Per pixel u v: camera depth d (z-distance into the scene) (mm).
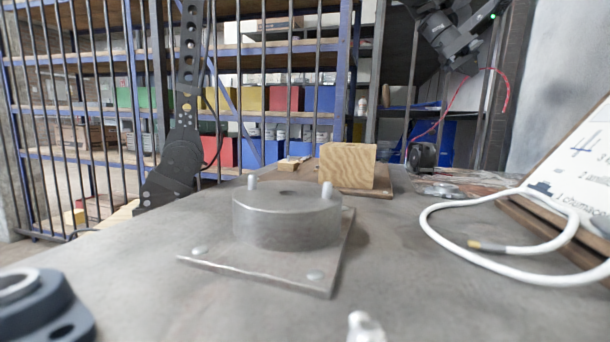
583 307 193
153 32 1145
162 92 1192
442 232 317
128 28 1241
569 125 582
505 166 853
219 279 212
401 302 192
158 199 449
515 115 820
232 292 197
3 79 1540
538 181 374
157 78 1183
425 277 224
